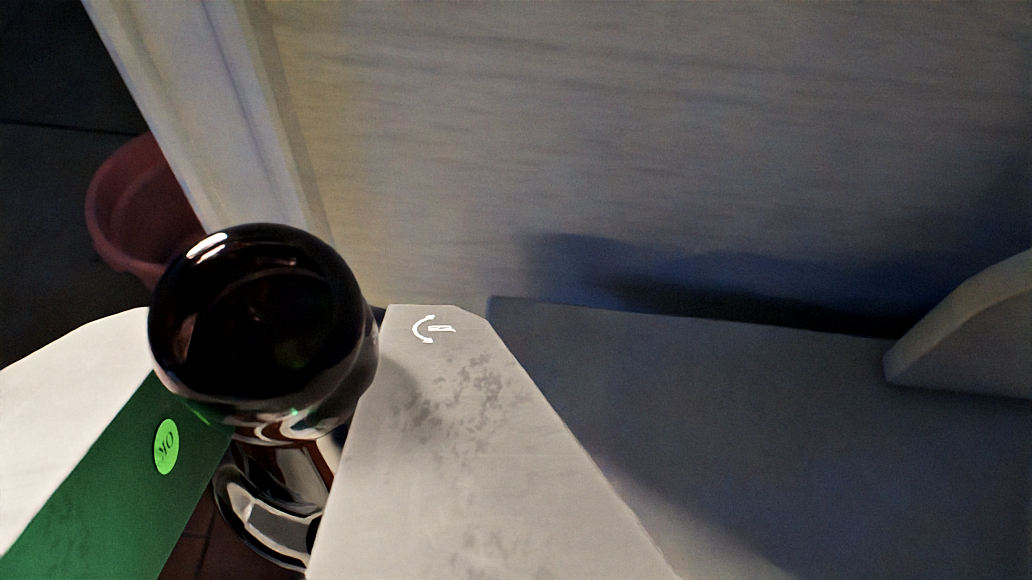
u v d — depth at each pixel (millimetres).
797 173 347
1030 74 287
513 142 348
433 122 342
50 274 1394
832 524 347
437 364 98
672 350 389
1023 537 349
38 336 1330
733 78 303
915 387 385
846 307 443
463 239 421
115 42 300
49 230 1442
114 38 299
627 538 70
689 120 325
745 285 433
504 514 73
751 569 336
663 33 287
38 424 86
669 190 367
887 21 273
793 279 423
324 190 394
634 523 72
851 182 349
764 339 394
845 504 352
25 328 1337
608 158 351
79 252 1421
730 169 349
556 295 464
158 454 97
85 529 81
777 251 402
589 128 335
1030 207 352
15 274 1390
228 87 319
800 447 365
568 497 75
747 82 304
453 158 362
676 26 284
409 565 67
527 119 334
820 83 300
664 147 341
